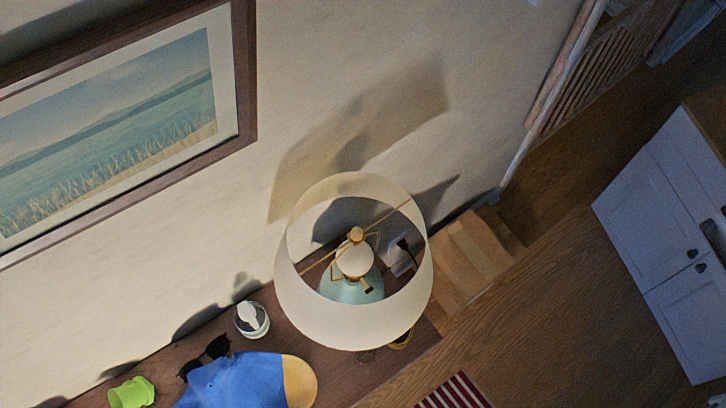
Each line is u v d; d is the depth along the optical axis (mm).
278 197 1013
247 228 1025
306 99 839
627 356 1903
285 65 747
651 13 2095
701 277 1699
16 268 678
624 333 1954
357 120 994
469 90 1242
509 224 2205
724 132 1573
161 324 1104
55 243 642
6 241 600
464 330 1968
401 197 990
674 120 1688
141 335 1083
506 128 1667
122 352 1089
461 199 1957
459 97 1233
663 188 1803
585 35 1475
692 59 2683
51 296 776
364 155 1124
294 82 788
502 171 2063
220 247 1011
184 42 572
